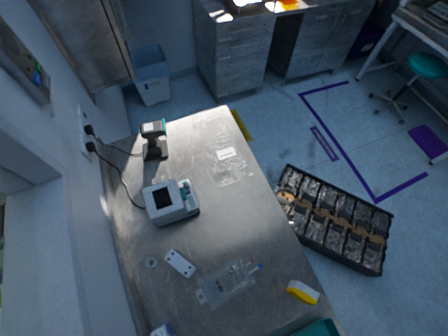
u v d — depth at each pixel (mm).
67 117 672
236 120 2147
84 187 644
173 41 2020
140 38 1866
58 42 755
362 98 2316
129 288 649
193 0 1682
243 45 1634
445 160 1959
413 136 2066
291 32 1822
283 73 2186
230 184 874
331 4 1570
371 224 1542
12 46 418
